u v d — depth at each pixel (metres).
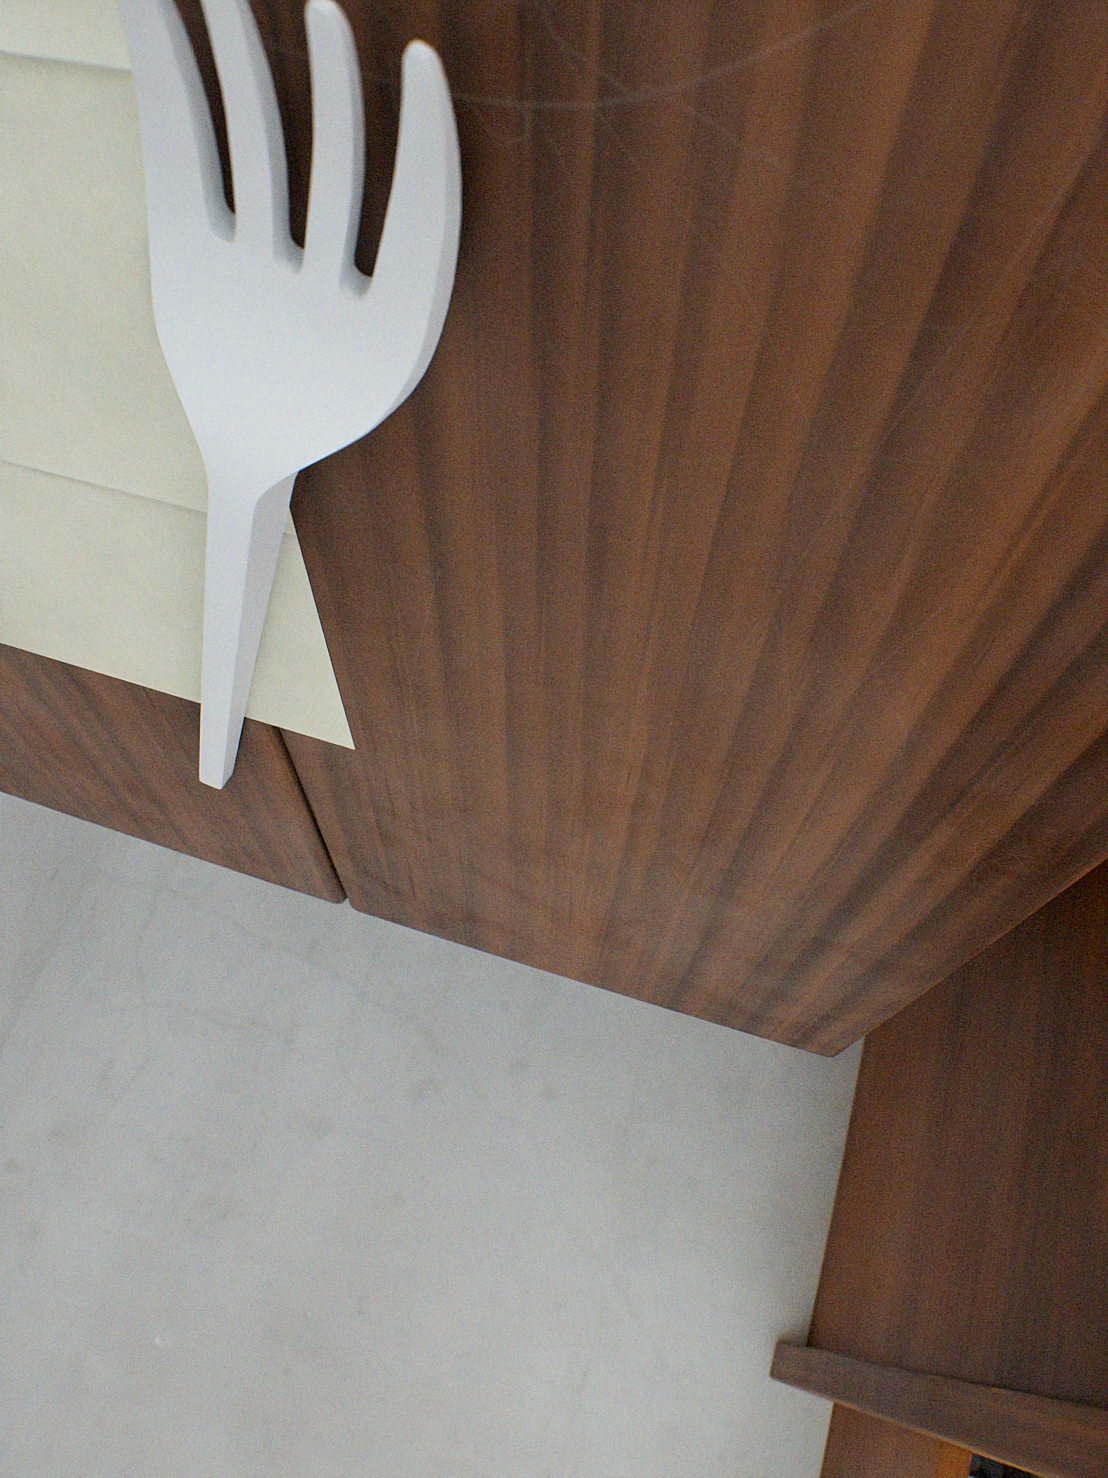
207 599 0.168
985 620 0.133
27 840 0.888
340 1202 0.880
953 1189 0.631
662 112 0.090
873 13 0.077
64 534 0.189
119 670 0.236
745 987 0.290
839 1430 0.771
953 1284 0.585
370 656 0.193
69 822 0.948
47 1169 0.887
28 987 0.952
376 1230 0.869
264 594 0.172
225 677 0.196
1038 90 0.078
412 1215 0.876
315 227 0.103
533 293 0.112
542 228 0.104
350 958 0.982
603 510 0.139
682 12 0.082
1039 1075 0.561
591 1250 0.864
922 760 0.165
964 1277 0.574
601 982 0.329
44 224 0.124
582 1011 0.961
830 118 0.086
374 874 0.306
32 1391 0.805
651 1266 0.858
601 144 0.094
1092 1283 0.440
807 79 0.083
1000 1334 0.509
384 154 0.102
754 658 0.157
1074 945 0.566
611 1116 0.916
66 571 0.202
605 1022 0.956
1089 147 0.081
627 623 0.159
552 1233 0.870
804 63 0.082
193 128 0.095
